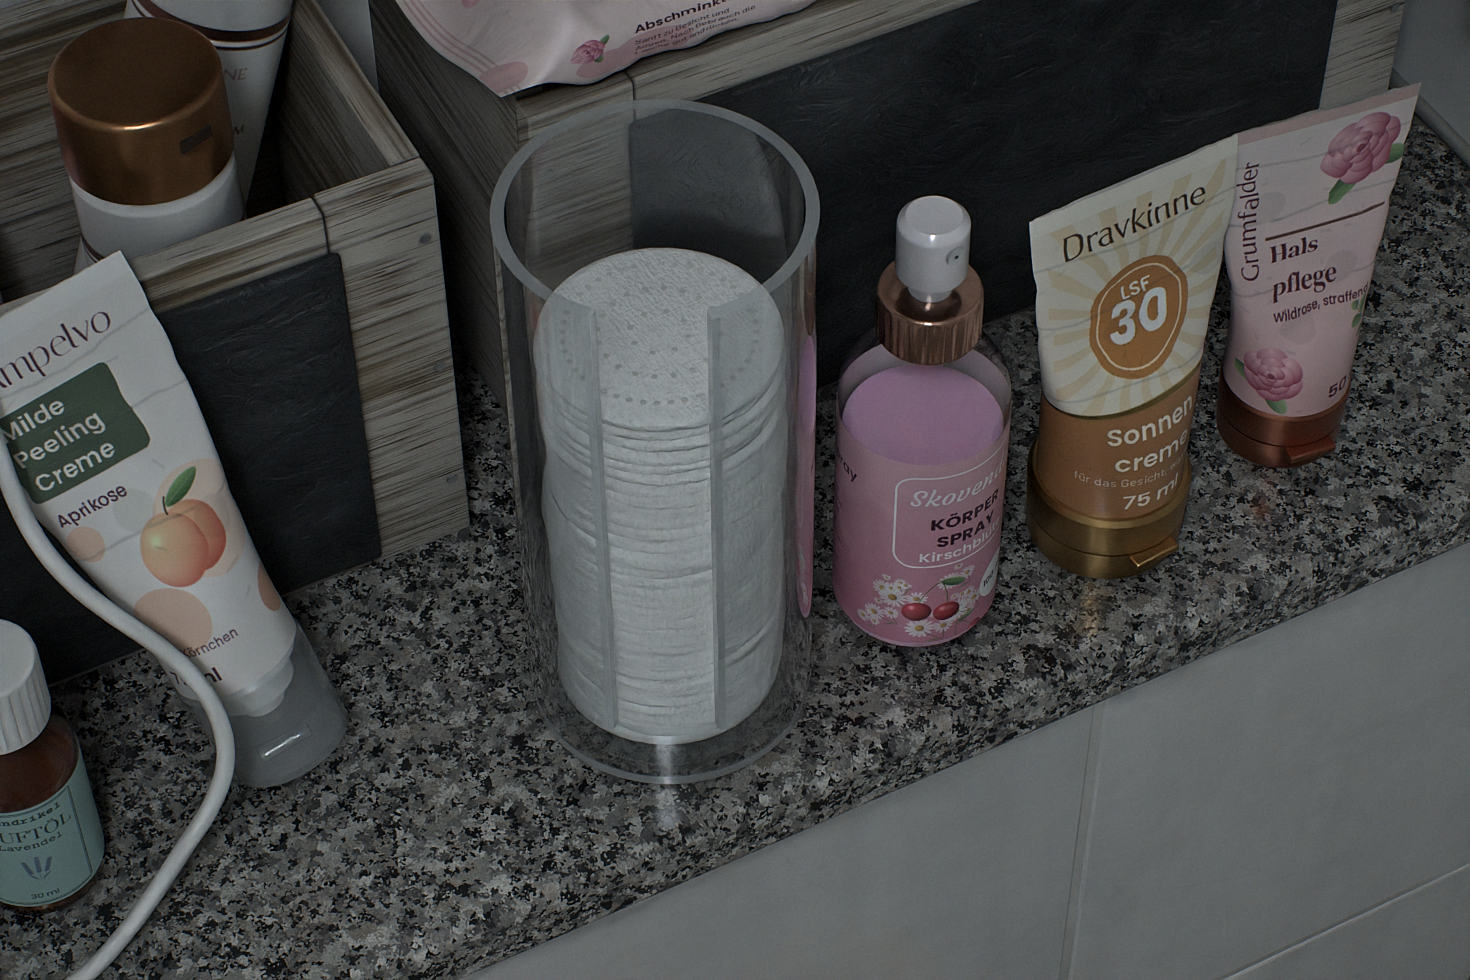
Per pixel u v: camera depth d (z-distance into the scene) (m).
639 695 0.781
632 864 0.778
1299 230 0.813
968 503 0.777
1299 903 1.019
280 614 0.767
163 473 0.743
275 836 0.781
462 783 0.792
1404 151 0.944
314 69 0.788
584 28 0.741
